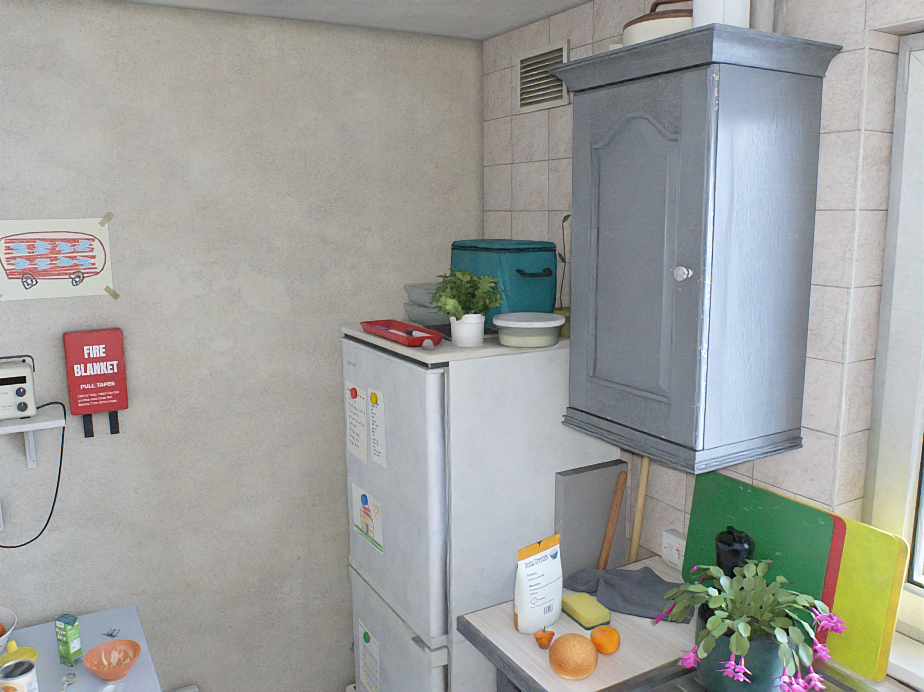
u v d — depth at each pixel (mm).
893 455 1528
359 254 2460
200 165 2178
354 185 2418
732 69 1372
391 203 2490
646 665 1553
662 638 1652
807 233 1543
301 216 2347
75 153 2013
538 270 2097
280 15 2193
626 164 1563
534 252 2087
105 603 2219
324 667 2615
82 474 2138
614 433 1670
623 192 1579
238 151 2225
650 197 1513
